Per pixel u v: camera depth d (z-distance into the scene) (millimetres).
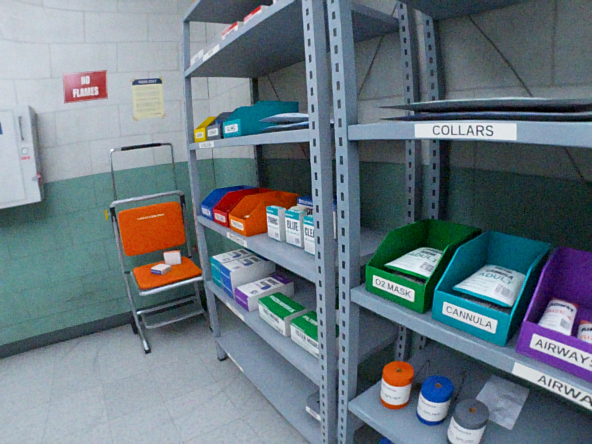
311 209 1119
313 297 1400
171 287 1663
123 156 1937
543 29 562
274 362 1482
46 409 1240
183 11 1946
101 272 1963
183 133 2157
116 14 1681
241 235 1157
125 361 1694
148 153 2036
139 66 1870
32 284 1669
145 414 1295
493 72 693
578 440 550
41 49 1472
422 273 608
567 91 557
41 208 1655
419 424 676
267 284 1398
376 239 1029
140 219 1879
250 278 1446
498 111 432
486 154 769
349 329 728
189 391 1485
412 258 664
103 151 1849
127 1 1699
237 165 2003
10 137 1325
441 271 584
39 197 1477
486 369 826
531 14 572
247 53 1095
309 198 1138
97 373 1553
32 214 1623
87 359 1670
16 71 1422
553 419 600
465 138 424
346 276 700
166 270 1775
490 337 455
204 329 2080
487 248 662
